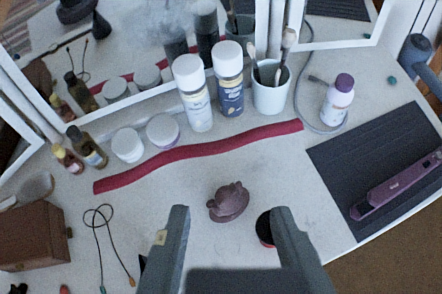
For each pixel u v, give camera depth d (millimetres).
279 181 551
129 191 540
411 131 593
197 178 553
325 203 531
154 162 564
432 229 1228
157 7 409
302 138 589
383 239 1221
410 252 1186
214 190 543
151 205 529
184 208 183
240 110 591
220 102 569
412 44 638
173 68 449
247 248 497
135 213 521
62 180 546
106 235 500
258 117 610
